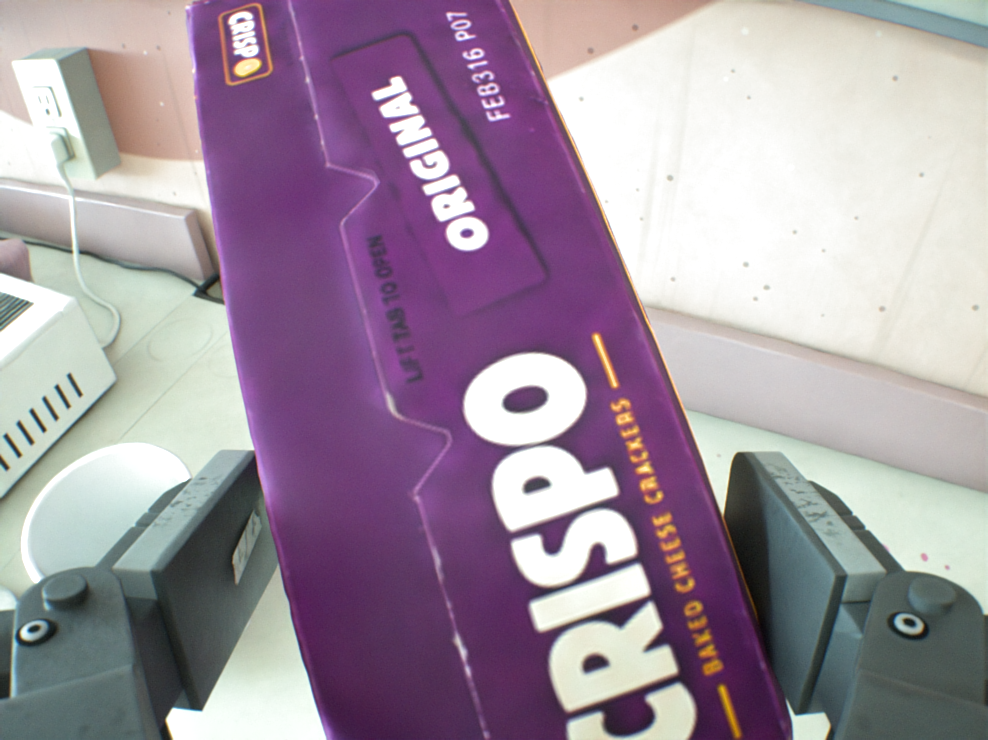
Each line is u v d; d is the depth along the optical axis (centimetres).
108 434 44.8
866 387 38.7
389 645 8.3
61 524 28.6
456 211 10.1
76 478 29.2
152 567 6.9
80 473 29.3
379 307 9.6
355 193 10.2
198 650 7.6
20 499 40.4
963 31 24.4
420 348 9.4
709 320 43.2
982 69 26.2
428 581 8.5
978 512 38.7
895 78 28.6
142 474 30.9
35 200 61.1
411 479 8.9
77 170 53.2
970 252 32.5
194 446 44.0
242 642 33.8
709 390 44.1
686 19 31.2
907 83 28.5
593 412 9.2
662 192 38.5
